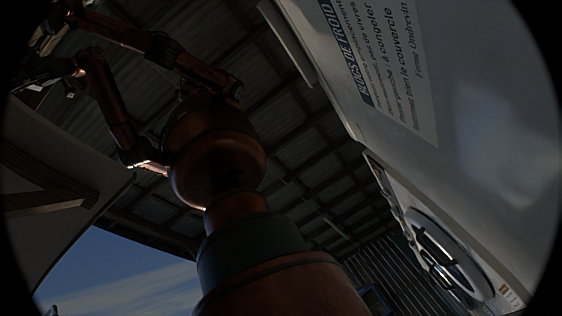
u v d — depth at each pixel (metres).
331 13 0.362
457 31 0.195
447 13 0.190
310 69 0.667
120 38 0.703
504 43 0.161
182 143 0.854
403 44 0.276
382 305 4.693
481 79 0.211
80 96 1.868
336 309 0.401
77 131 2.194
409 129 0.436
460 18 0.182
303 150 3.244
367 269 5.239
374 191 4.448
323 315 0.384
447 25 0.200
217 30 2.025
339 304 0.413
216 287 0.445
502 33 0.156
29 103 0.852
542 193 0.226
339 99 0.683
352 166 3.601
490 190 0.330
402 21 0.247
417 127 0.403
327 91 0.711
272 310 0.386
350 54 0.417
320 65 0.603
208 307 0.427
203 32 1.996
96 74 0.697
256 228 0.569
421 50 0.256
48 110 1.978
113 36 0.708
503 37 0.158
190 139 0.836
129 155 0.808
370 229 5.293
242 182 0.952
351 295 0.454
